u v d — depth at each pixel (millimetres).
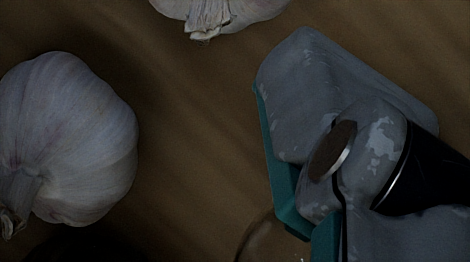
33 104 359
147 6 374
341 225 108
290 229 126
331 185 113
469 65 368
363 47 370
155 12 375
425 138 116
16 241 445
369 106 117
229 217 421
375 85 156
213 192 415
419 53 368
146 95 395
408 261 105
